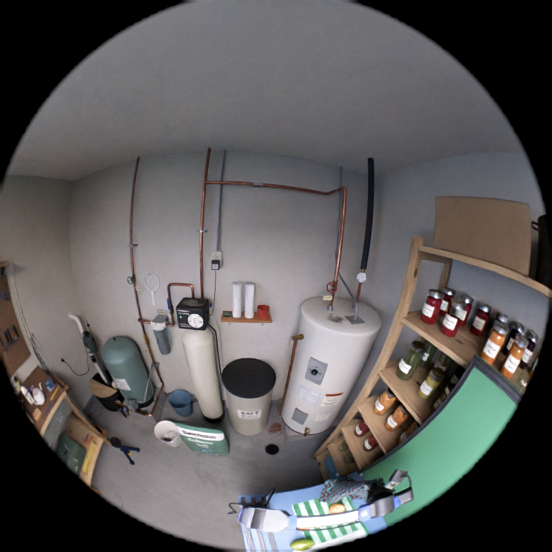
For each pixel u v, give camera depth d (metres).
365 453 0.501
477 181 0.301
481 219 0.214
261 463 0.887
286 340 1.431
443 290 0.514
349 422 0.765
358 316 0.967
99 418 0.718
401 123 0.406
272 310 1.342
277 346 1.436
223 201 1.103
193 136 0.758
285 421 1.226
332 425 1.171
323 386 0.929
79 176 0.757
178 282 1.193
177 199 1.051
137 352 1.113
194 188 1.051
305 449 1.042
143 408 1.054
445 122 0.234
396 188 0.916
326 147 0.857
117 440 0.514
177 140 0.772
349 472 0.513
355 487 0.202
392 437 0.409
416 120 0.336
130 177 0.935
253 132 0.764
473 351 0.237
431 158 0.542
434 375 0.362
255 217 1.158
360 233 1.285
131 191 0.967
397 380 0.518
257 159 1.057
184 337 1.064
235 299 1.173
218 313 1.292
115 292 1.128
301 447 1.069
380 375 0.583
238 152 1.027
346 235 1.273
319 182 1.149
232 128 0.714
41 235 0.504
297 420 1.081
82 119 0.205
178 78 0.275
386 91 0.267
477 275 0.384
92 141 0.421
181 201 1.059
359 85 0.292
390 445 0.368
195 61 0.212
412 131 0.420
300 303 1.359
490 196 0.247
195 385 1.148
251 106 0.522
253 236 1.188
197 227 1.121
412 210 0.805
